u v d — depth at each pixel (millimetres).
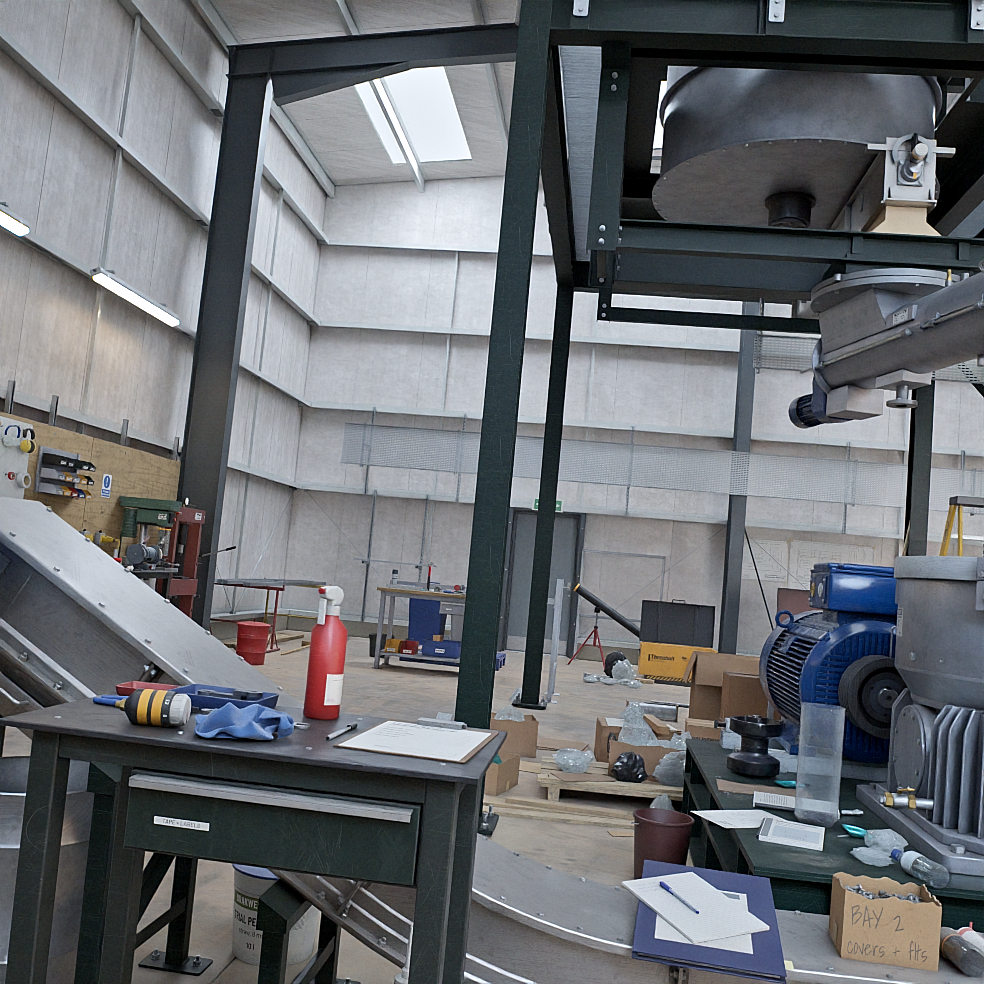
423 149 13967
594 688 10363
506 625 14151
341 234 15043
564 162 6691
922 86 5238
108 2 8480
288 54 10721
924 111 5252
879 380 4894
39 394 7984
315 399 14833
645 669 11646
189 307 10663
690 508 14048
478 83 12055
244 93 10733
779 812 3360
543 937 2155
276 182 12684
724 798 3513
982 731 2942
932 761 3058
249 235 10511
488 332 14426
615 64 4888
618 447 13580
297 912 2159
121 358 9280
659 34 4578
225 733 1596
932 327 4337
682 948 2036
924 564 3162
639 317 7044
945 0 4470
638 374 14319
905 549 8270
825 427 13944
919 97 5211
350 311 14906
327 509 14646
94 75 8373
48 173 7837
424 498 14294
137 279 9456
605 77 4936
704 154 5277
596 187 4886
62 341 8255
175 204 10117
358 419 14727
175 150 10007
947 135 5786
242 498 12697
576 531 14244
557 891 2333
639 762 5088
